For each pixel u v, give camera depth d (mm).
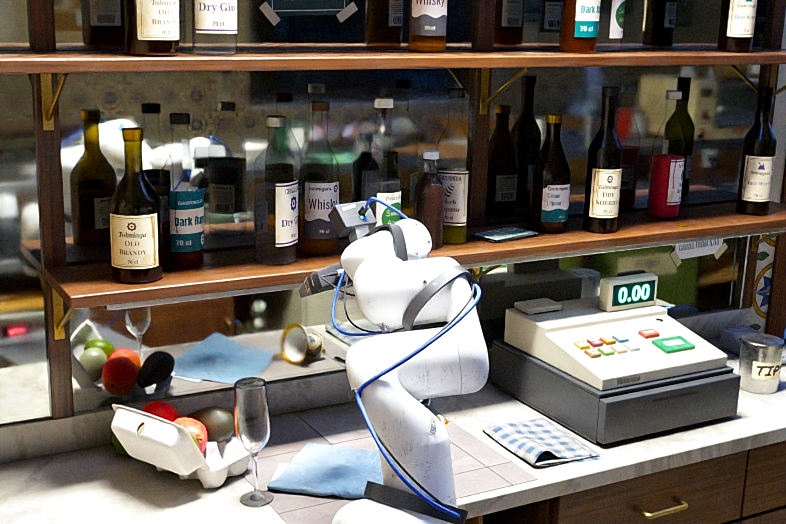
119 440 1865
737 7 2386
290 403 2226
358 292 1390
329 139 2143
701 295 2755
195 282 1848
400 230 1667
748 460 2234
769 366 2393
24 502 1819
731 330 2691
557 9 2337
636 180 2559
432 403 2304
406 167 2244
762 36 2650
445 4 2059
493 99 2251
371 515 1212
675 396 2153
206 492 1872
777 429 2225
